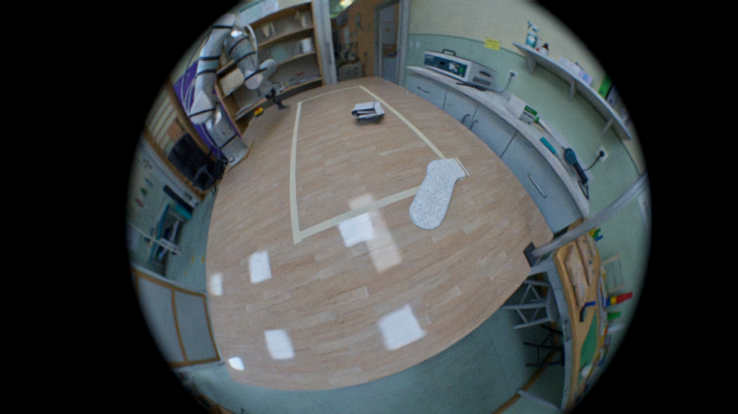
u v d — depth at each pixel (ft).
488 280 0.965
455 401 1.620
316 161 1.474
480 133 2.085
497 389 1.556
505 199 1.322
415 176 1.386
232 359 0.451
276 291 0.881
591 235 0.957
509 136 1.580
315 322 0.816
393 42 5.804
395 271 1.006
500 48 1.226
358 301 0.907
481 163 1.549
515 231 1.155
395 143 1.614
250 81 0.907
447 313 0.871
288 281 0.928
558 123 1.277
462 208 1.245
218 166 2.959
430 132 1.770
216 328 0.557
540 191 1.363
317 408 1.415
